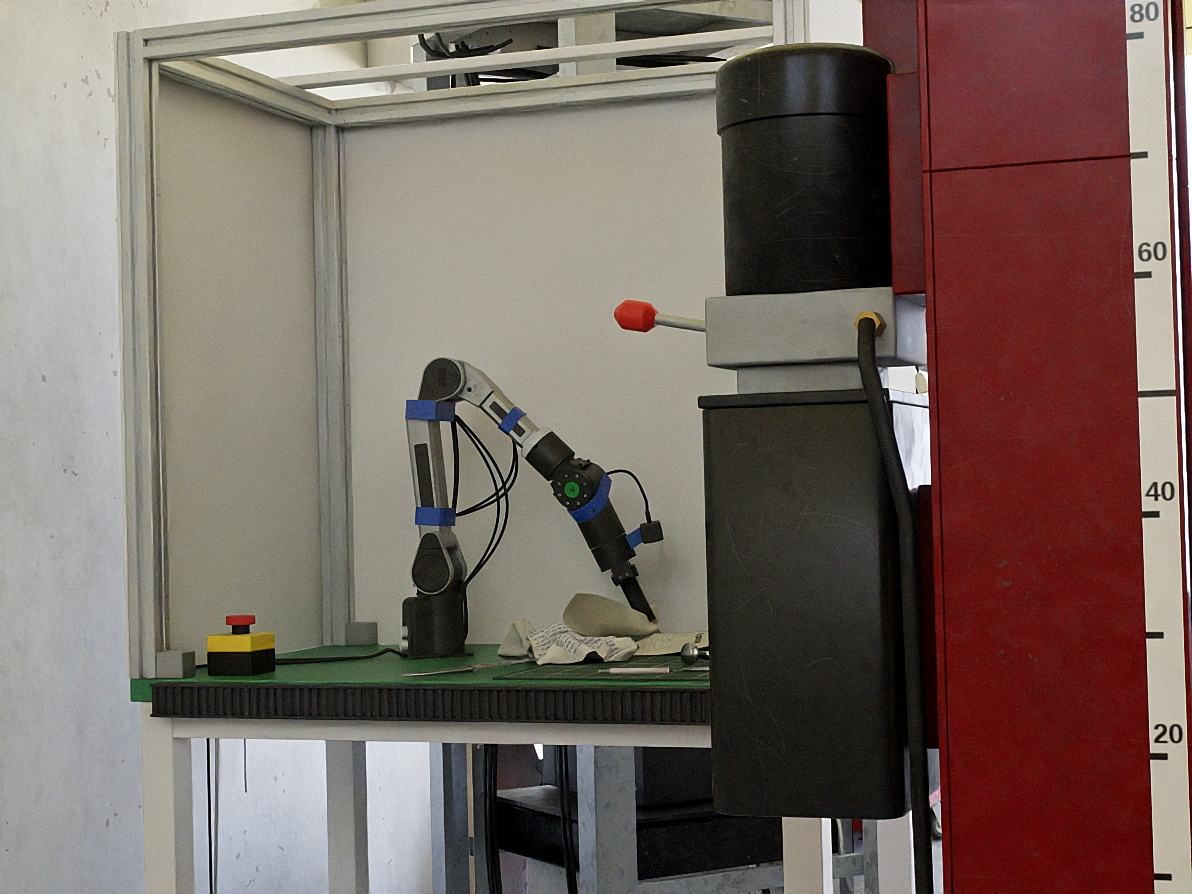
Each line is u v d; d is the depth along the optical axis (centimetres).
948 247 175.9
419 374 326.5
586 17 325.1
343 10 265.2
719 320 190.0
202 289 295.8
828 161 186.9
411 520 326.6
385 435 328.4
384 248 329.0
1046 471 172.8
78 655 305.6
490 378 322.4
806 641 185.2
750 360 188.9
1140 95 170.6
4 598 289.0
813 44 187.9
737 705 187.3
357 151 330.9
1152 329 169.9
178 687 268.5
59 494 302.4
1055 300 172.7
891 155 183.3
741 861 343.6
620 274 315.3
